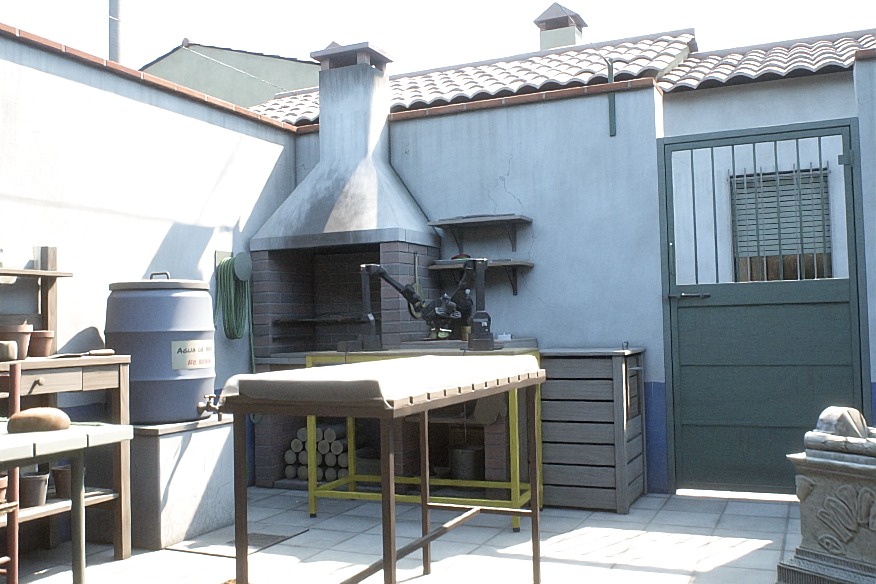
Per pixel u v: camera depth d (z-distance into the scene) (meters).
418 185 5.219
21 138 3.646
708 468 4.454
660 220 4.590
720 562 3.224
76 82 3.937
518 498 3.793
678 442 4.512
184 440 3.746
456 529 3.863
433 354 3.957
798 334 4.289
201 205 4.722
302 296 5.316
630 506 4.249
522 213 4.927
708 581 2.994
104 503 3.505
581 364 4.198
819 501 2.769
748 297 4.387
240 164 5.060
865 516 2.621
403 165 5.268
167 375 3.749
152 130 4.389
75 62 3.935
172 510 3.657
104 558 3.470
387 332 4.643
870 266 4.147
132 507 3.651
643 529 3.773
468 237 5.066
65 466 3.447
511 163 4.966
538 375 2.973
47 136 3.774
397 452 4.597
